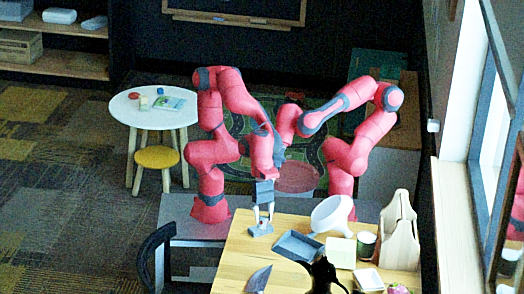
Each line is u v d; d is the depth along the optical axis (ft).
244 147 11.423
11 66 21.706
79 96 21.308
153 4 22.068
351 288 11.056
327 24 21.728
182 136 17.247
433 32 16.320
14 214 16.490
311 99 21.933
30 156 18.510
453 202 12.058
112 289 14.640
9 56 21.833
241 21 21.800
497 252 7.181
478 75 12.484
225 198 13.539
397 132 15.855
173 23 22.232
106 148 19.029
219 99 12.476
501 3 8.118
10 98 20.975
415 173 15.614
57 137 19.346
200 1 21.768
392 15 21.416
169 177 17.599
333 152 12.611
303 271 11.319
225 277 11.102
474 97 12.643
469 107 12.723
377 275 11.063
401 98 12.444
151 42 22.546
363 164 12.369
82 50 22.812
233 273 11.189
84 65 21.715
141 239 16.004
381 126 12.602
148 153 17.026
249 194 17.660
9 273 14.860
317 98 22.009
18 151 18.673
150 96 17.831
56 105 20.785
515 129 9.879
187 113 17.228
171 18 22.179
